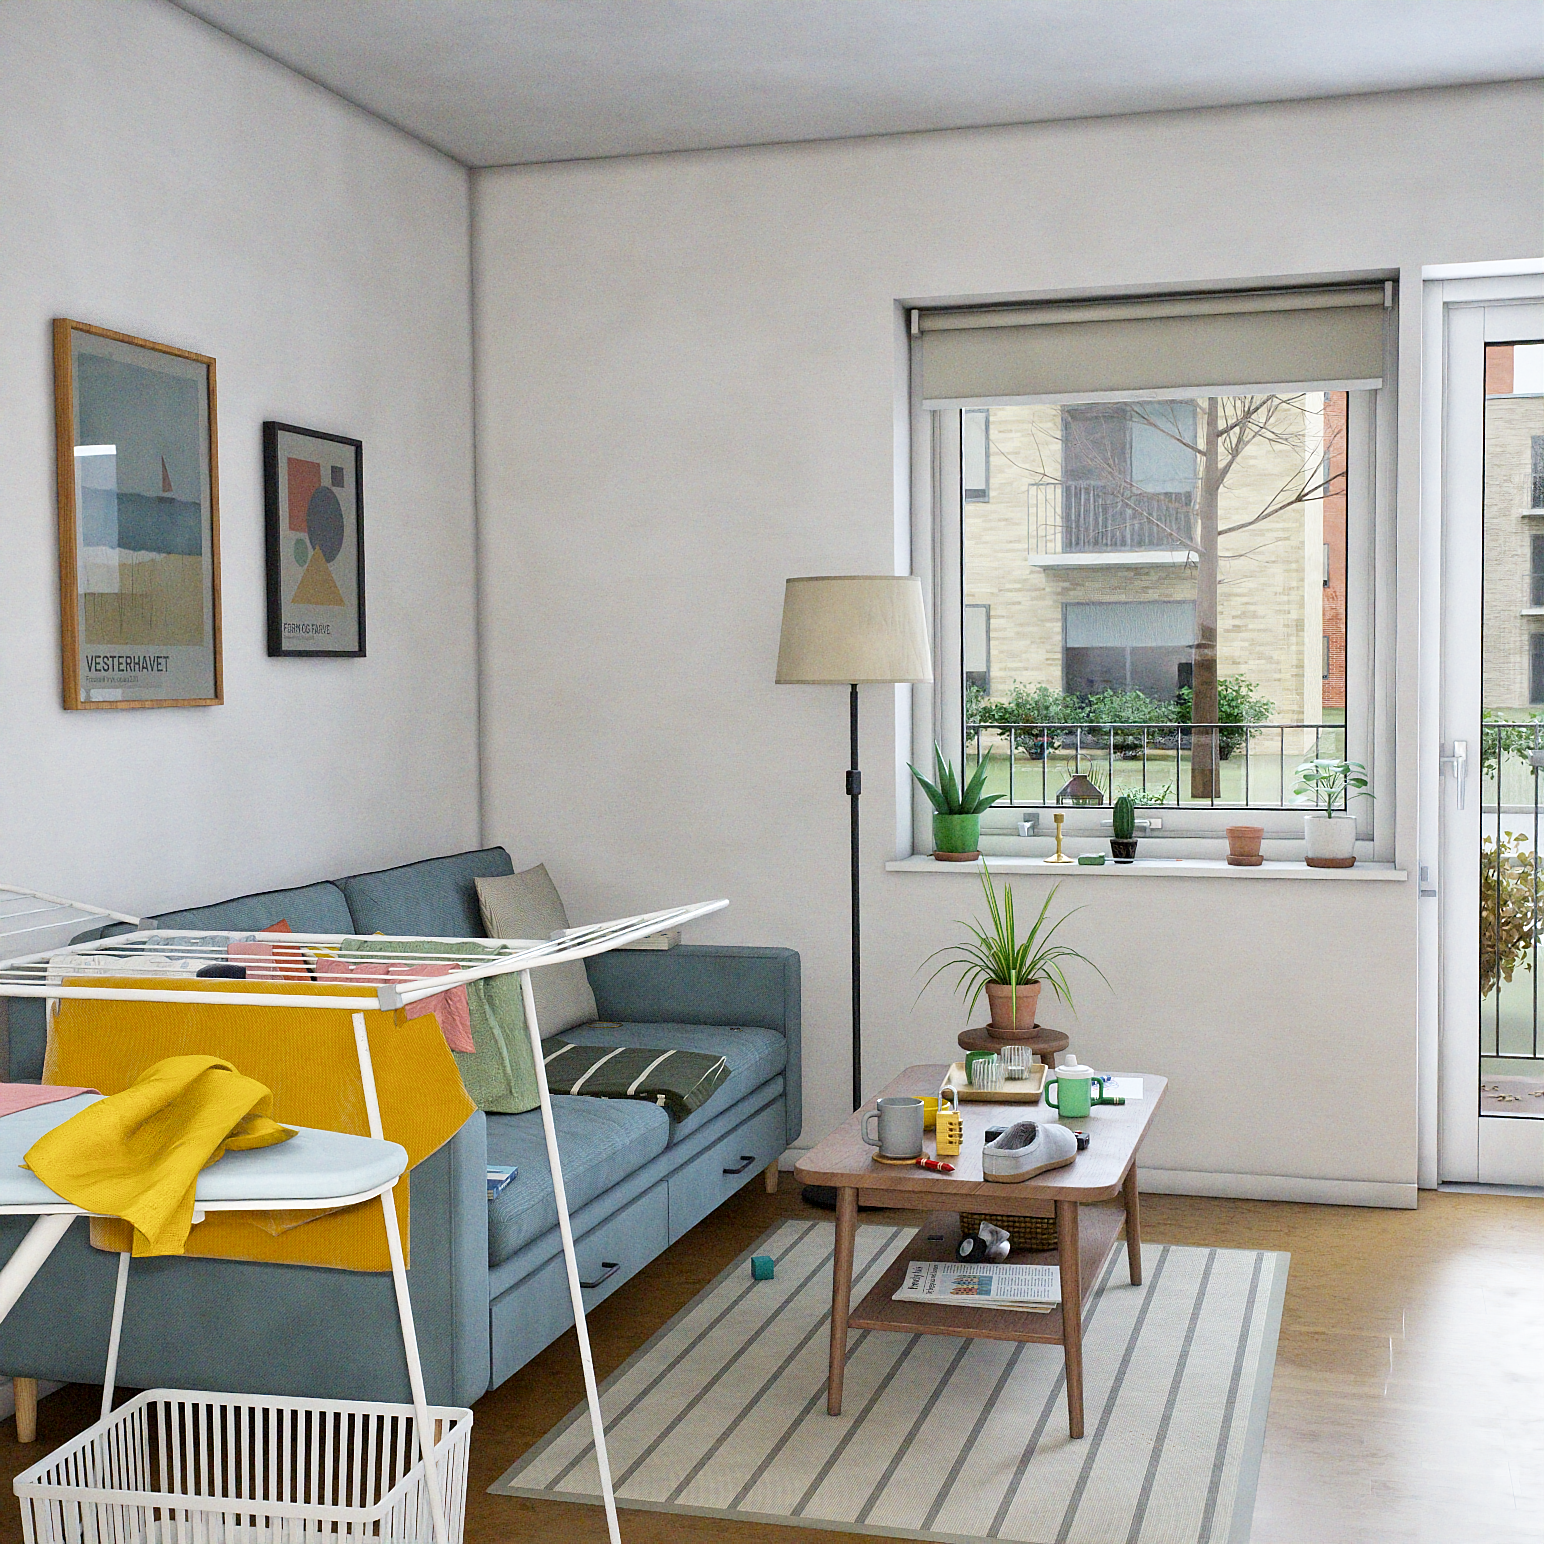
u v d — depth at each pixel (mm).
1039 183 5091
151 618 4043
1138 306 5179
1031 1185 3436
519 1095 2948
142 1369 3391
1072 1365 3480
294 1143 1785
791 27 4321
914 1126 3593
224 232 4332
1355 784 5072
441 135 5159
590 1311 4209
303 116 4648
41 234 3743
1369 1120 4979
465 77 4662
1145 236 5027
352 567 4832
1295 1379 3776
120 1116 1689
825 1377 3788
